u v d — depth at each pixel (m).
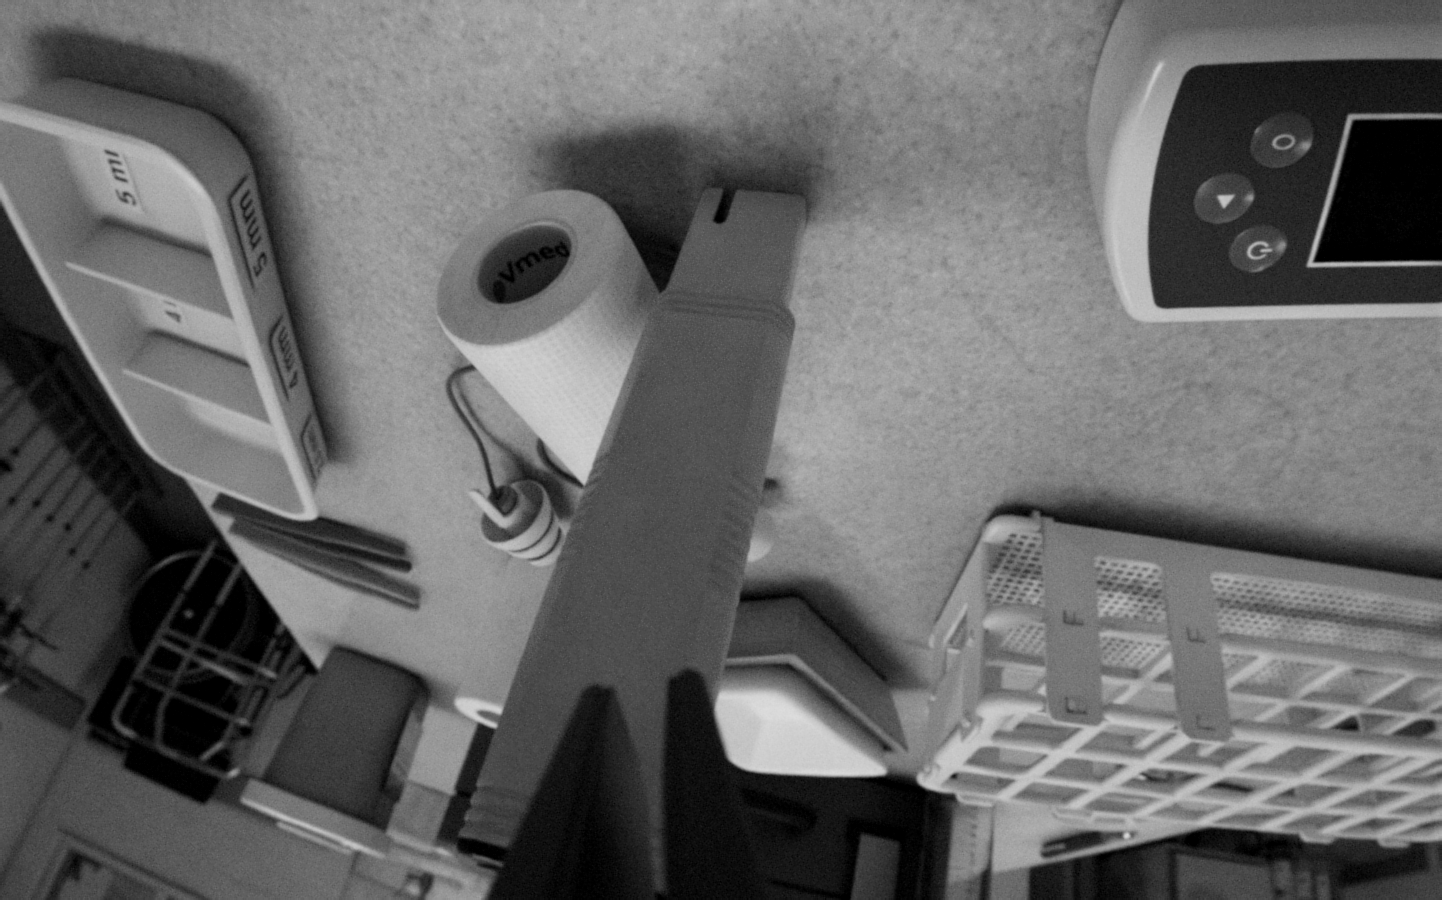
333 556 0.425
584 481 0.201
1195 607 0.215
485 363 0.151
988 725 0.218
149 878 2.487
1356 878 3.274
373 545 0.381
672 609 0.108
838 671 0.323
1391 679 0.204
